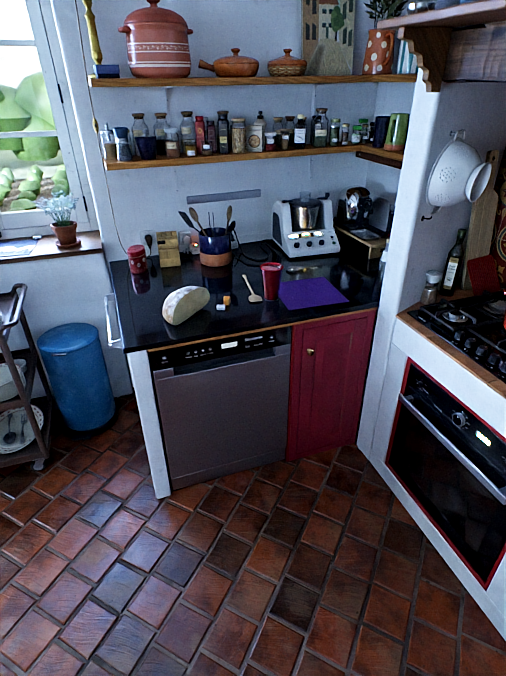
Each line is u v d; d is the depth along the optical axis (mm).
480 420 1434
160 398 1744
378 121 2160
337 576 1712
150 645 1519
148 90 1990
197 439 1927
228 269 2193
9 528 1913
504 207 1877
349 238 2589
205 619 1583
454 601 1630
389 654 1485
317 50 2125
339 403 2134
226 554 1795
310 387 2001
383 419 2005
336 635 1535
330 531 1879
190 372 1736
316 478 2124
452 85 1377
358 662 1466
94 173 2073
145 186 2188
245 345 1749
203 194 2318
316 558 1776
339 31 2129
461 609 1611
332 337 1900
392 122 2037
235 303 1862
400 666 1458
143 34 1683
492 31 1134
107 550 1818
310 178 2501
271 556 1784
